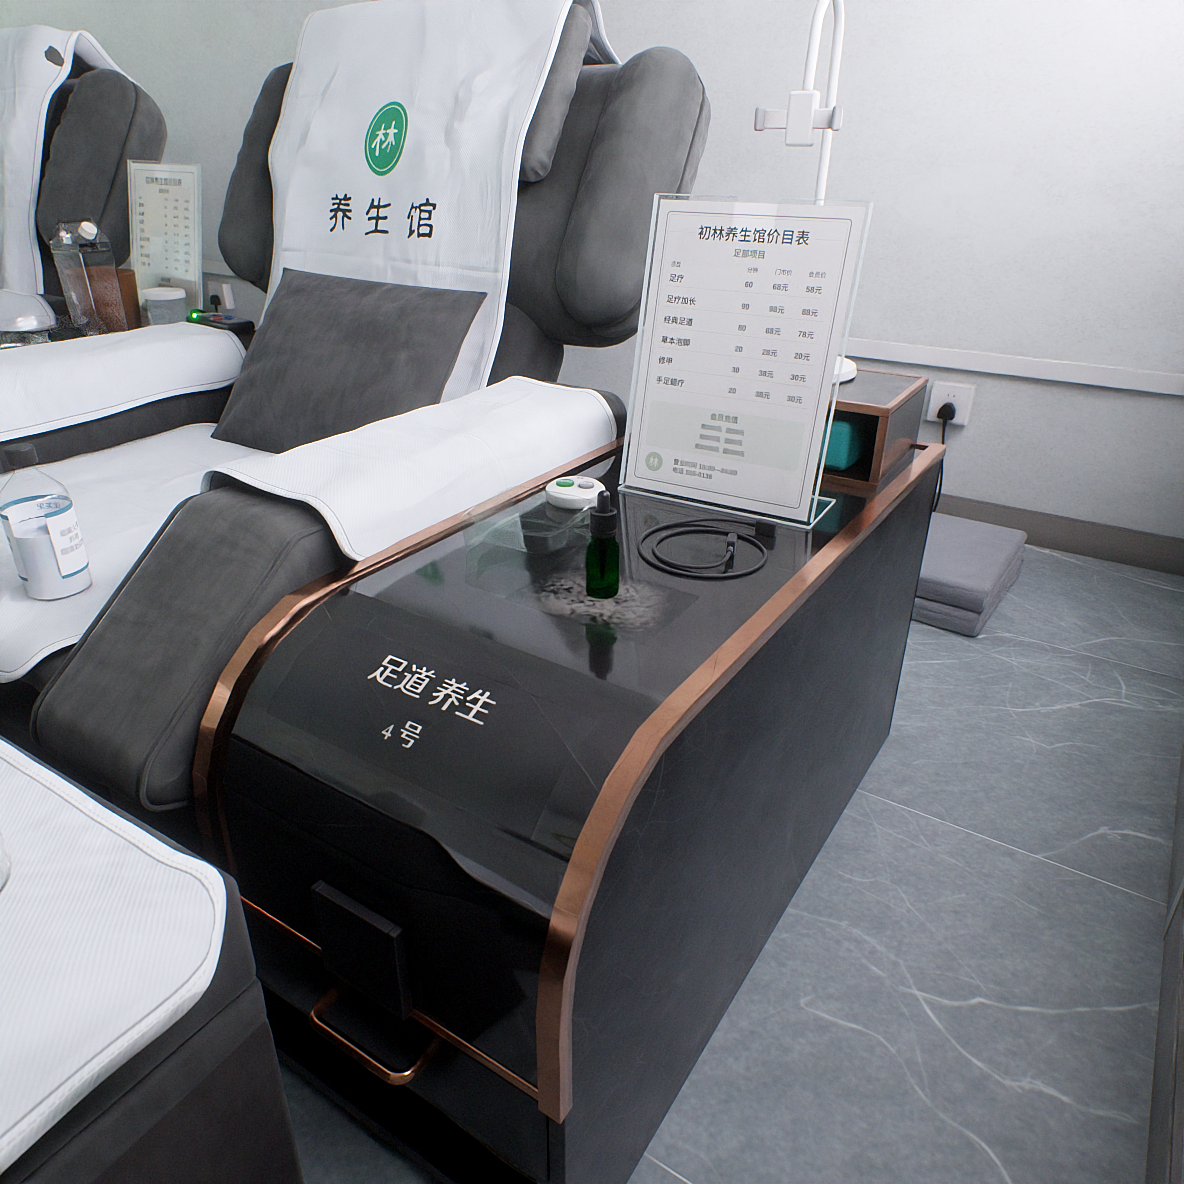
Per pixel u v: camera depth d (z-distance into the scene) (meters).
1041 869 1.123
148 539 1.017
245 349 1.513
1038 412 1.933
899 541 1.053
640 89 1.171
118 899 0.529
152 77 3.052
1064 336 1.854
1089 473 1.924
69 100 1.797
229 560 0.771
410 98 1.295
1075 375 1.853
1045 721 1.411
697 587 0.776
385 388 1.195
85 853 0.563
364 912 0.638
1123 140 1.686
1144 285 1.750
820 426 0.877
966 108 1.801
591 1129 0.653
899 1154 0.806
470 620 0.718
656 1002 0.709
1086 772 1.297
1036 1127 0.831
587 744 0.591
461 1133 0.781
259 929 0.764
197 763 0.711
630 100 1.170
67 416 1.271
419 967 0.635
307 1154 0.801
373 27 1.355
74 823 0.588
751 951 0.939
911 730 1.384
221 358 1.460
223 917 0.533
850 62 1.883
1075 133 1.721
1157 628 1.688
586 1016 0.590
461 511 0.917
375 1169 0.790
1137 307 1.769
